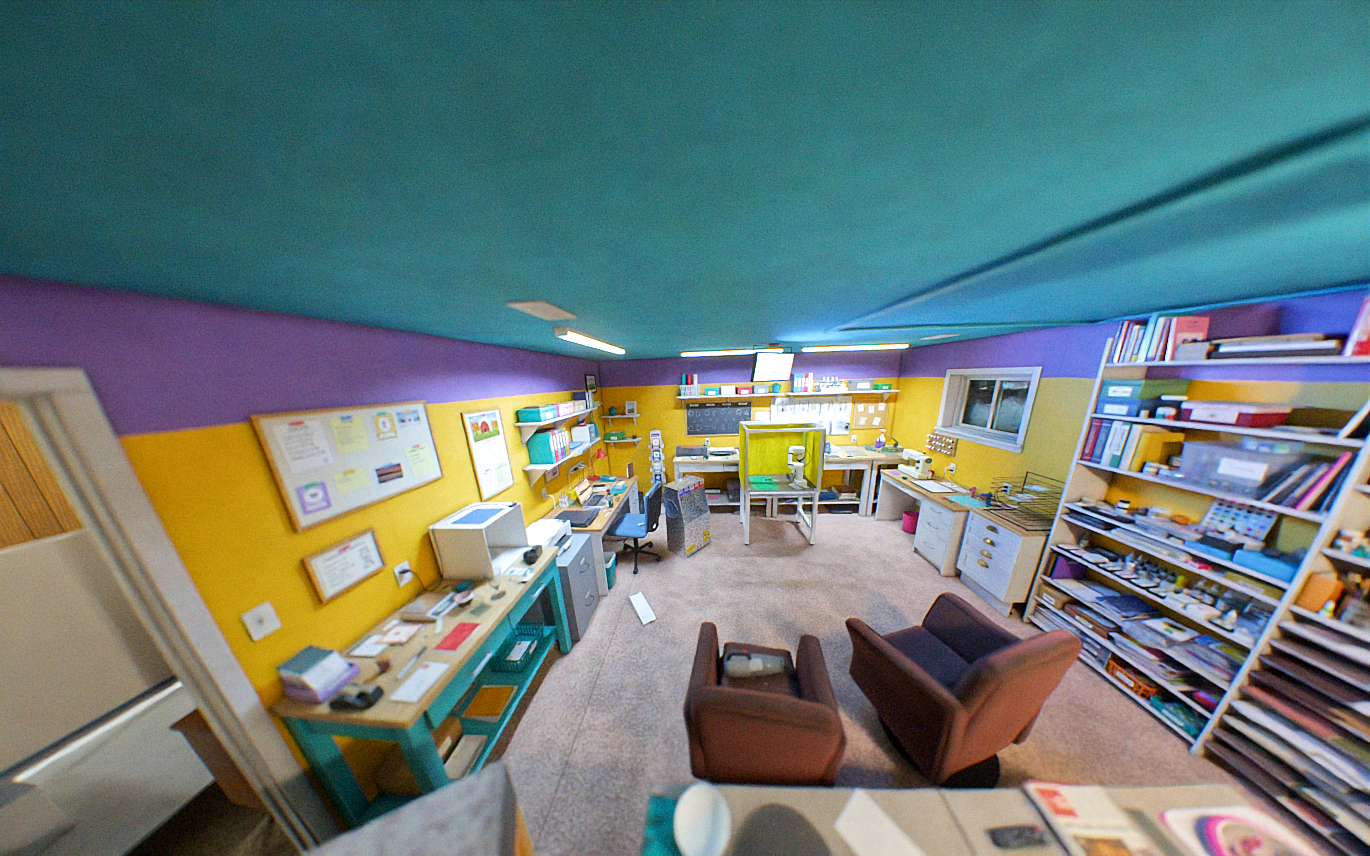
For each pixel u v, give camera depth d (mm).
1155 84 291
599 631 2315
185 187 391
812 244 692
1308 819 1007
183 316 829
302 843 1063
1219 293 1182
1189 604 1386
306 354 1119
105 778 1220
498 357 2217
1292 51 246
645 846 758
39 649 874
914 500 3775
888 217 575
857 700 1734
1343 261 782
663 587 2790
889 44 262
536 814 1302
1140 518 1574
